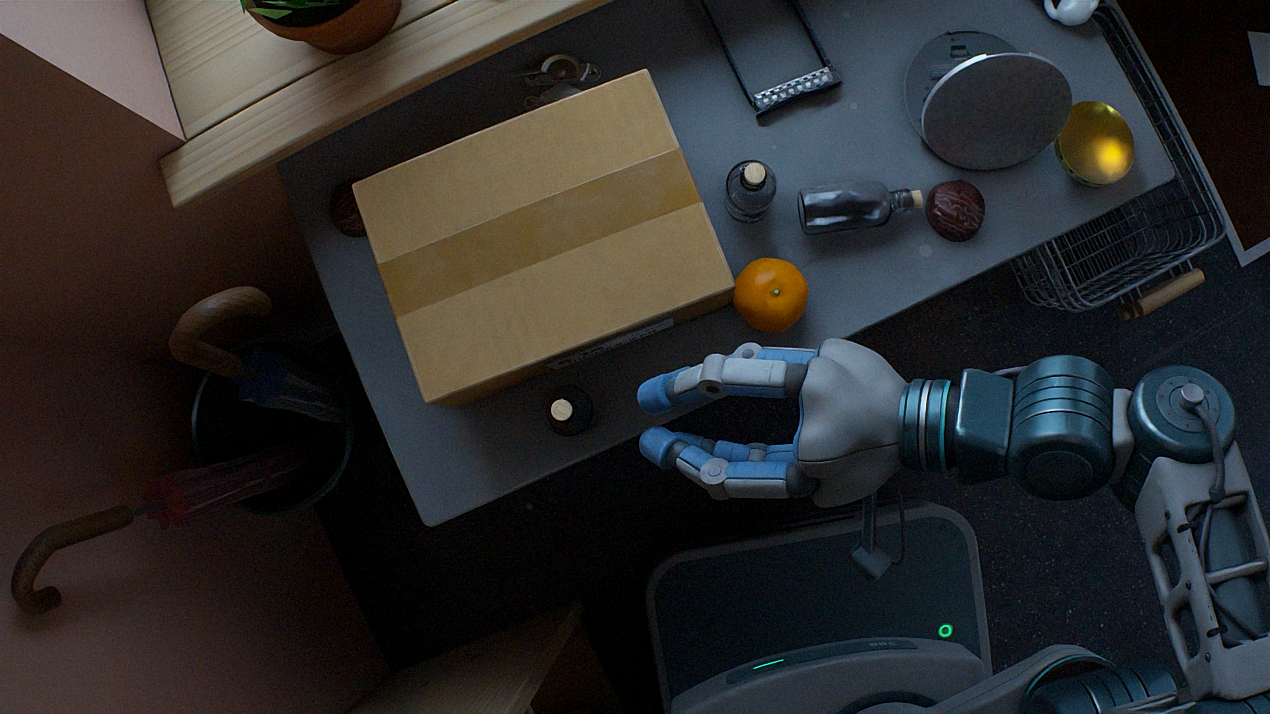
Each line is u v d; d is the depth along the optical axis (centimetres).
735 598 131.2
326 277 85.6
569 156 74.0
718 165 84.5
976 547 130.0
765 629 130.6
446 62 74.8
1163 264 136.8
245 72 75.7
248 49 75.9
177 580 107.2
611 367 83.6
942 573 129.8
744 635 130.7
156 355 126.4
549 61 84.9
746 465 65.0
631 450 158.6
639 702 155.2
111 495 101.2
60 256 82.9
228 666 108.9
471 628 157.6
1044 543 153.6
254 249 107.6
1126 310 135.6
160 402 123.0
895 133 83.9
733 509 157.0
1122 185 82.4
